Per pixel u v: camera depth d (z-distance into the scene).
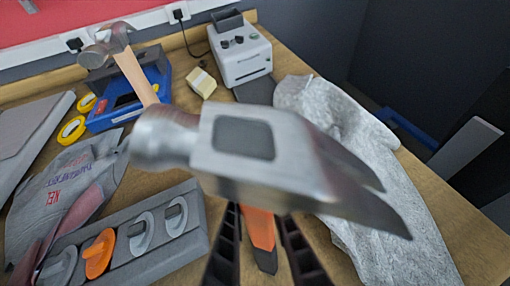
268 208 0.056
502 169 0.198
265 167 0.050
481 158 0.217
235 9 0.517
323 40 0.893
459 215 0.179
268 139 0.058
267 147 0.056
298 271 0.062
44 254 0.192
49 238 0.223
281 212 0.055
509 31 0.487
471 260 0.155
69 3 0.486
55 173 0.296
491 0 0.503
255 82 0.402
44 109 0.403
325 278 0.060
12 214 0.248
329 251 0.177
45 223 0.236
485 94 0.365
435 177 0.208
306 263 0.067
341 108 0.292
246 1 0.654
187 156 0.062
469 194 0.235
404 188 0.203
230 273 0.064
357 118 0.254
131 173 0.284
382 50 0.860
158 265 0.166
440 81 0.670
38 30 0.492
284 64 0.442
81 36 0.481
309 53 0.905
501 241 0.160
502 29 0.498
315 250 0.179
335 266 0.168
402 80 0.806
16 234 0.228
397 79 0.827
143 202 0.212
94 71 0.411
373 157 0.228
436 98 0.696
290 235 0.076
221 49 0.398
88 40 0.491
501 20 0.495
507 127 0.345
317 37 0.868
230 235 0.081
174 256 0.169
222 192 0.059
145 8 0.554
